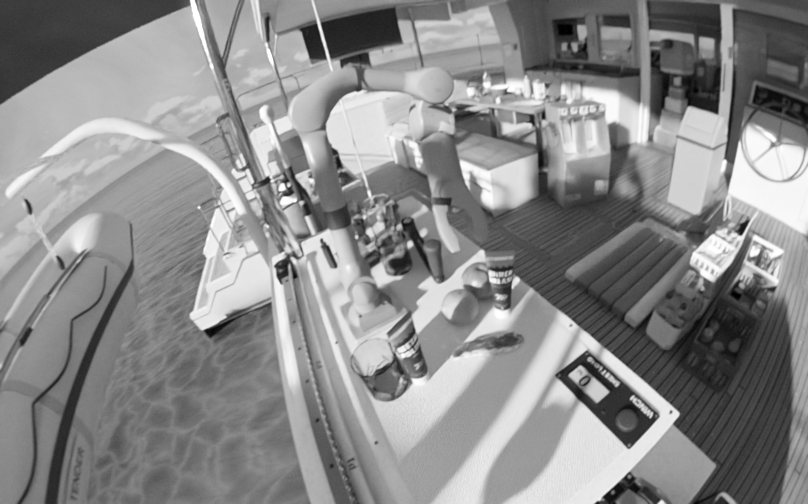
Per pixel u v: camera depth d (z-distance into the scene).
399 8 3.372
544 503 0.331
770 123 1.399
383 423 0.496
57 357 0.513
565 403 0.452
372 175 3.970
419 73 0.479
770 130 1.426
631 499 0.289
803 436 0.519
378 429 0.487
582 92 3.301
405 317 0.475
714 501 0.259
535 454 0.397
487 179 2.373
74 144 0.934
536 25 3.714
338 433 0.505
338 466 0.432
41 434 0.307
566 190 2.347
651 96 3.165
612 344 1.366
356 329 0.677
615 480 0.324
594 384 0.457
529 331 0.592
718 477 0.662
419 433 0.469
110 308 0.870
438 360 0.585
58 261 1.093
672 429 0.378
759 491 0.500
